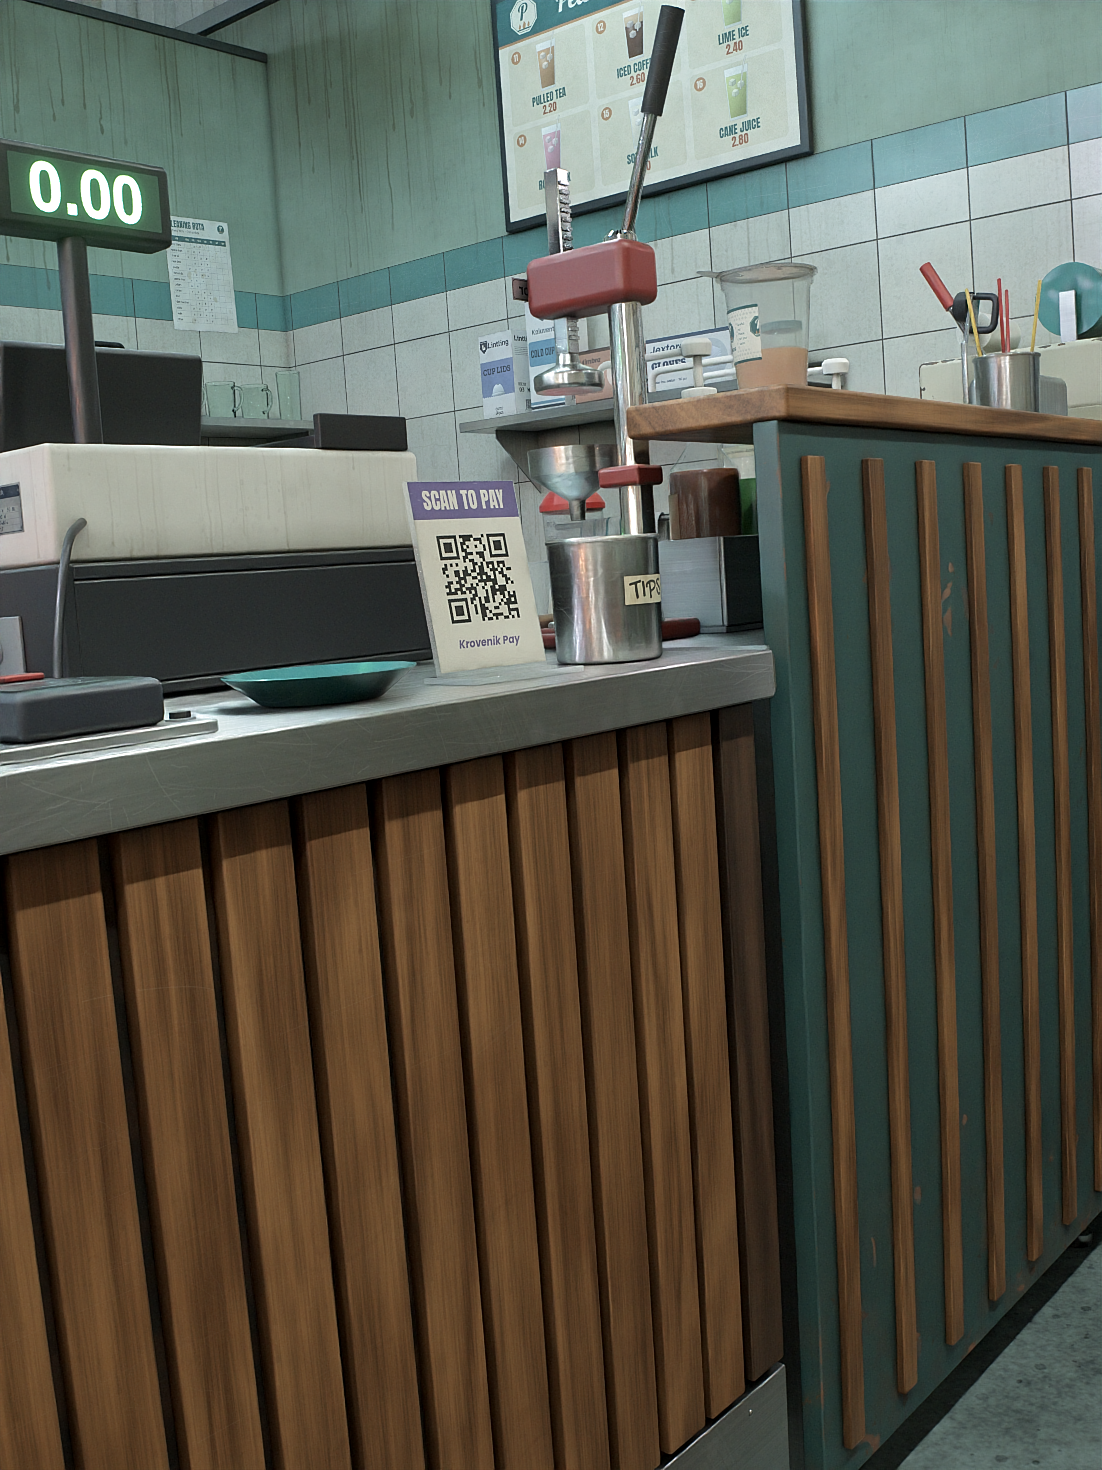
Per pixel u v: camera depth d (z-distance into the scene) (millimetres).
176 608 1096
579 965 1055
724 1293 1194
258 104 3974
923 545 1417
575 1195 1042
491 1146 972
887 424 1350
